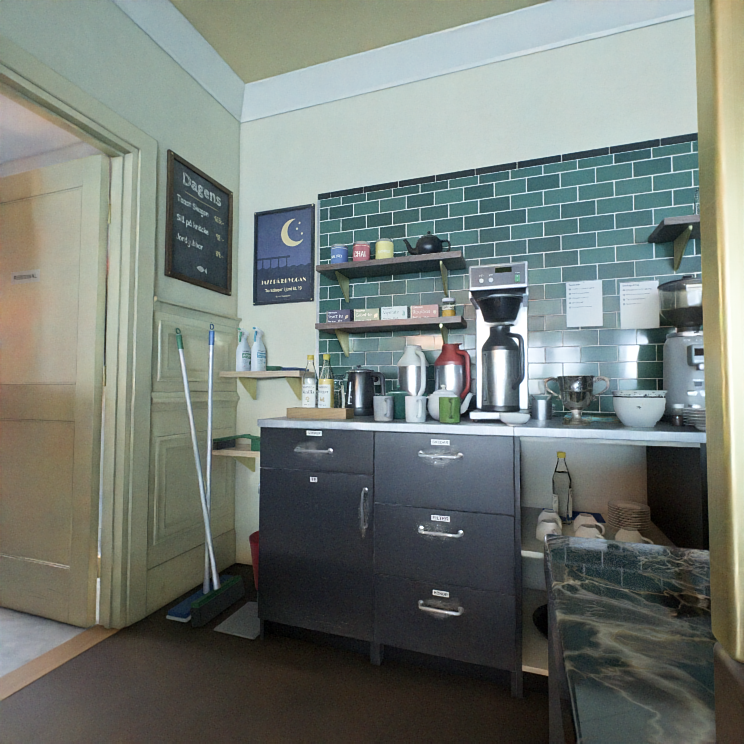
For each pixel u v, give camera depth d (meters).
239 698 1.400
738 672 0.104
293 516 1.682
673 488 1.501
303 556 1.661
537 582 1.945
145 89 1.948
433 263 2.035
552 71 2.030
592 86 1.970
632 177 1.898
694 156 1.823
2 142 3.061
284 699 1.396
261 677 1.502
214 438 2.348
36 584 1.897
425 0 1.933
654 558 0.260
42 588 1.884
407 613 1.519
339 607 1.604
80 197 1.912
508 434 1.412
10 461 1.994
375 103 2.323
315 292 2.396
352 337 2.307
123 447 1.827
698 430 1.309
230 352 2.485
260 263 2.516
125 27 1.852
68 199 1.937
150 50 1.976
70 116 1.629
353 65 2.276
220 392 2.394
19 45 1.457
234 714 1.331
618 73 1.936
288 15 2.013
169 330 2.056
